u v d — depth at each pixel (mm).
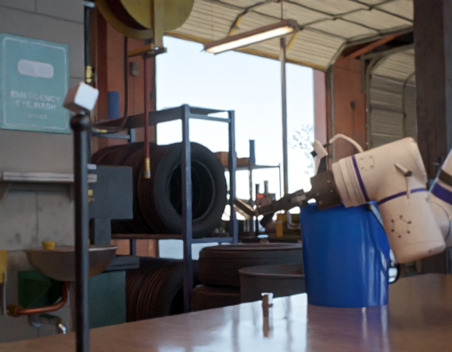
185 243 4212
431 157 5952
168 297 4305
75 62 2359
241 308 1661
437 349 1129
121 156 4708
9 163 2169
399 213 1253
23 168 2203
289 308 1646
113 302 3233
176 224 4377
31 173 2104
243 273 2891
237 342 1223
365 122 12053
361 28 10350
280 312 1582
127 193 3329
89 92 828
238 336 1283
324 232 1659
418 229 1238
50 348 1200
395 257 1272
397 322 1409
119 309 3255
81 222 828
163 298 4279
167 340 1256
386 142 12476
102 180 3229
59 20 2321
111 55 8229
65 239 2302
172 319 1507
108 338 1287
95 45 8373
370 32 10596
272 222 6210
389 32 10438
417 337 1239
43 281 2088
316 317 1497
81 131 833
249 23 9514
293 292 2718
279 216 6040
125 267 3254
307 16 9647
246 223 6957
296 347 1168
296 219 6271
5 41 2174
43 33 2275
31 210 2217
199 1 8668
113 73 8239
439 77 5906
